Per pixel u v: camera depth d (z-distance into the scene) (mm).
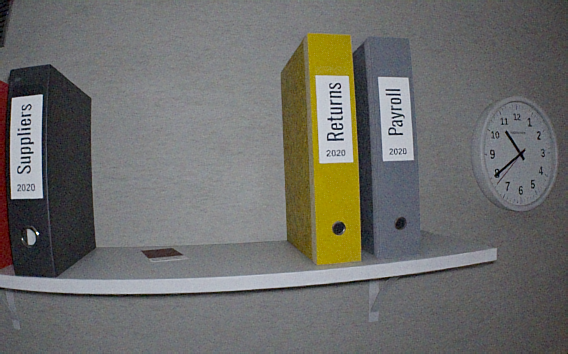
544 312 1005
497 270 972
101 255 731
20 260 528
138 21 847
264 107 887
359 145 734
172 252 765
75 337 811
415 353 933
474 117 967
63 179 618
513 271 981
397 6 941
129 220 839
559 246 1013
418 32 948
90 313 819
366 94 681
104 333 823
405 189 649
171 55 858
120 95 840
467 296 957
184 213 857
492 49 982
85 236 737
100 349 819
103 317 824
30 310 794
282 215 888
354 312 910
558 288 1014
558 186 1013
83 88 827
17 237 529
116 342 826
